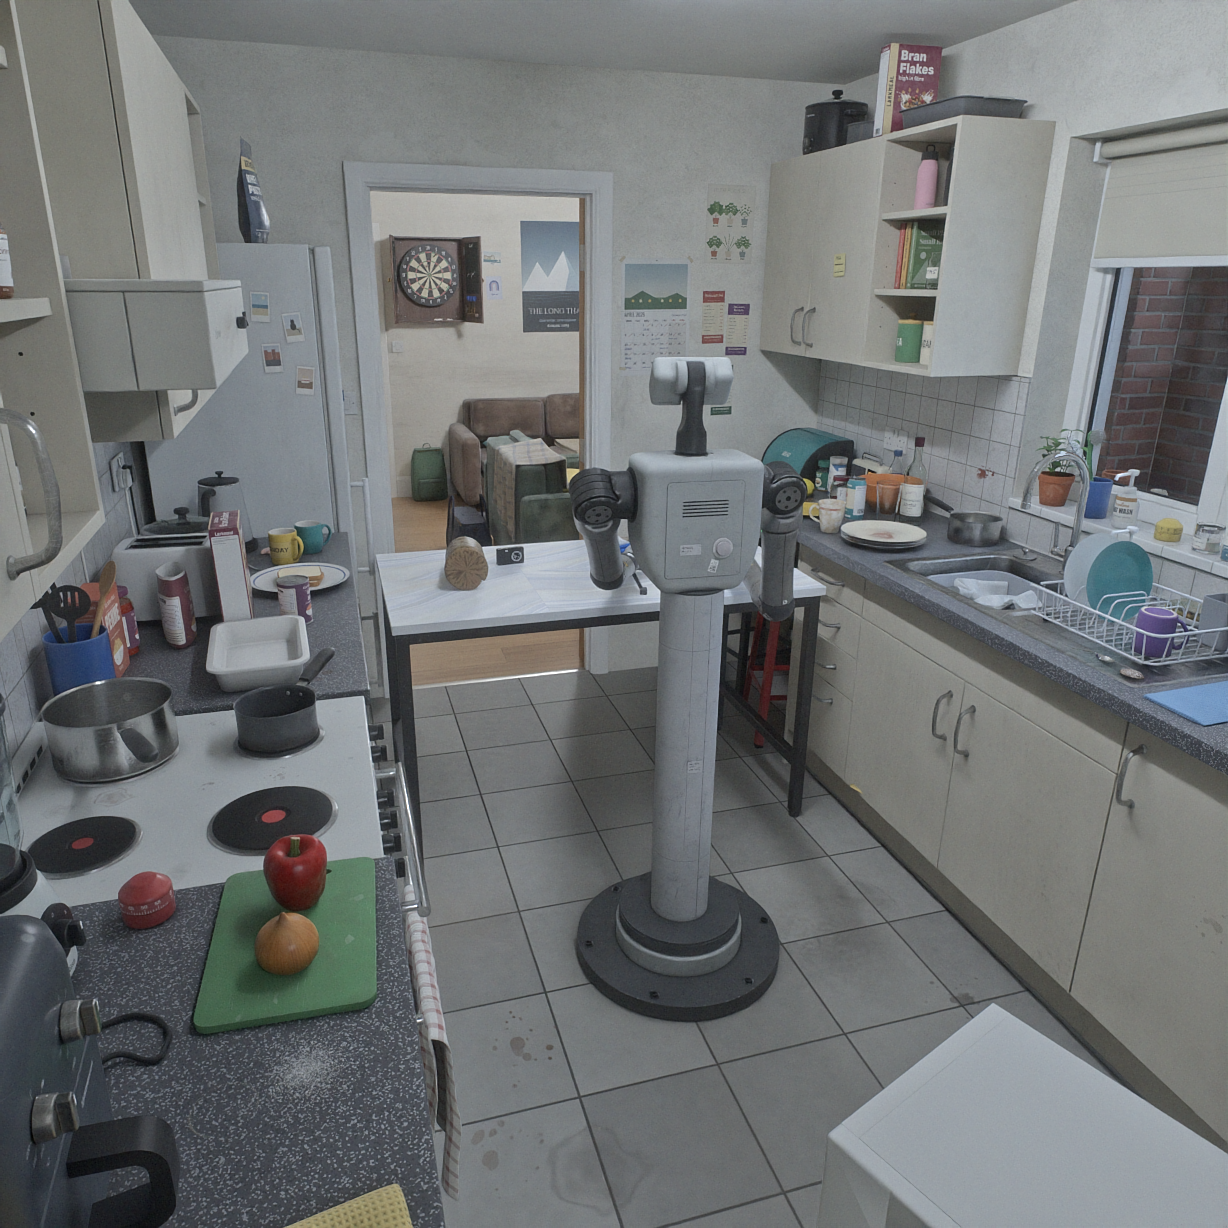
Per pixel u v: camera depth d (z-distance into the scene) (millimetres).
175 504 2900
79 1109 764
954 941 2527
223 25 2895
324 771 1592
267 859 1179
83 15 1414
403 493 7618
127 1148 731
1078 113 2607
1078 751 2045
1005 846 2302
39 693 1771
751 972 2341
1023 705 2196
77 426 1035
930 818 2595
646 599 2710
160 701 1690
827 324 3381
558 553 3159
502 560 3015
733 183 3702
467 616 2563
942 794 2532
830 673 3062
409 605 2646
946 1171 1034
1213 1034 1774
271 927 1086
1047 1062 1180
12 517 776
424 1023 1540
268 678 1876
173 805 1486
